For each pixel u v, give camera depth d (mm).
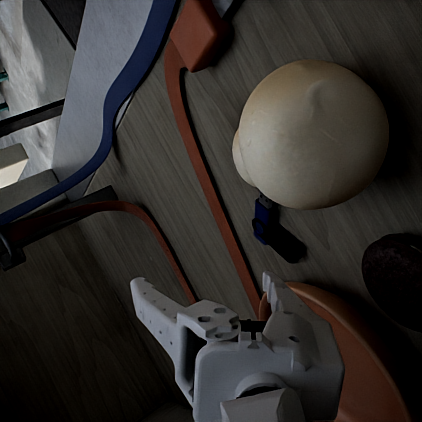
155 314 256
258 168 249
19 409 921
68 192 974
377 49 256
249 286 488
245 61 349
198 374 216
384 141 244
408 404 321
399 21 240
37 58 2884
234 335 223
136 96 524
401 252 276
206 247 546
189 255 598
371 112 235
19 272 978
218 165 445
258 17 319
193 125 451
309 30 288
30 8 2594
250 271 484
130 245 788
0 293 956
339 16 267
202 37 346
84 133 723
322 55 288
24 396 929
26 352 948
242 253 481
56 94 2890
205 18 336
